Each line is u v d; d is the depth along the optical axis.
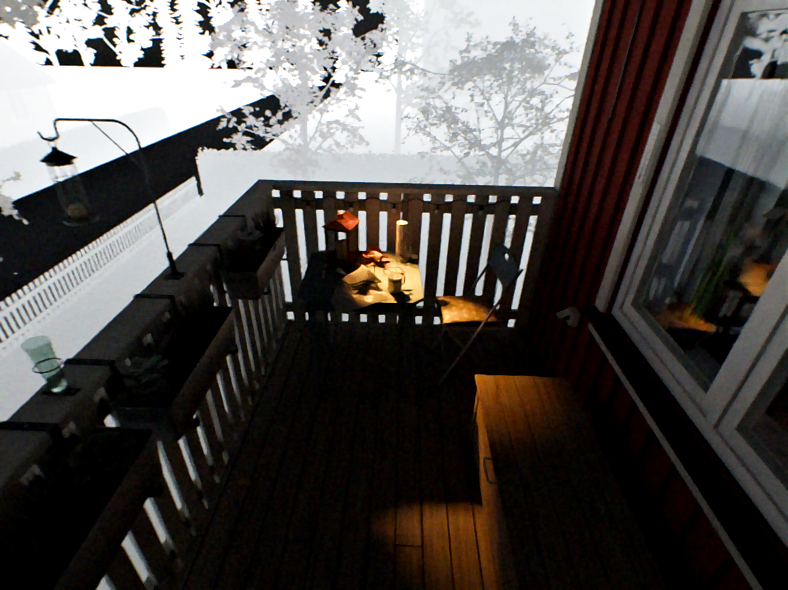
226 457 2.312
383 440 2.525
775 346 1.246
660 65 1.773
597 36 2.366
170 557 1.771
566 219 2.683
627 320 2.029
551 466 1.804
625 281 2.058
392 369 3.067
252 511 2.136
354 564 1.928
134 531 1.477
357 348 3.268
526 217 2.936
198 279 1.890
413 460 2.408
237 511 2.135
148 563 1.572
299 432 2.567
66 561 0.926
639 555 1.497
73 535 0.974
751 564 1.166
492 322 2.727
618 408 1.985
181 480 1.797
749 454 1.323
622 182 2.031
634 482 1.874
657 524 1.703
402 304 2.388
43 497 0.918
